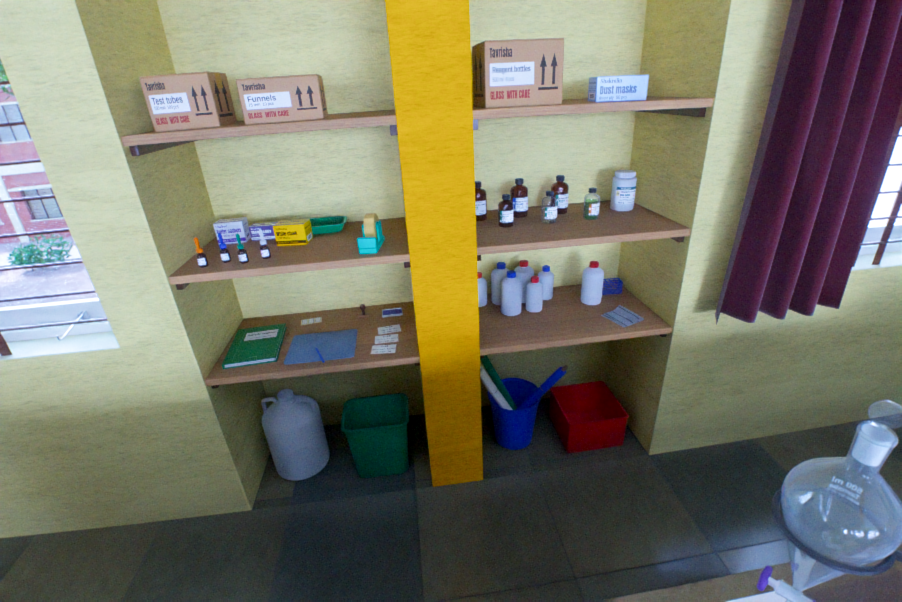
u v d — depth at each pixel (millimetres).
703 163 1622
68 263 1496
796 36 1330
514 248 1679
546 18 1832
